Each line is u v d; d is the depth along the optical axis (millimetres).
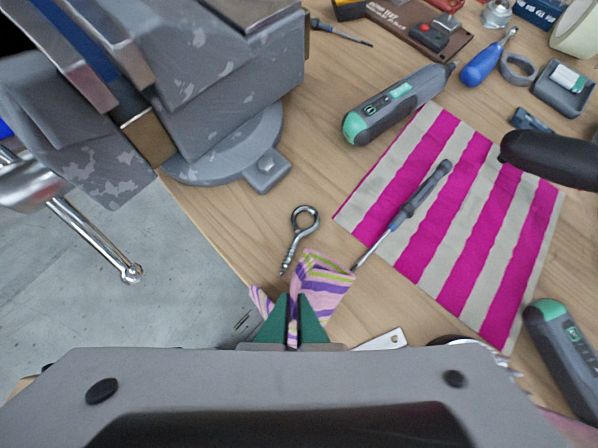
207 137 234
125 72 140
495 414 67
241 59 196
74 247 1068
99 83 125
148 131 200
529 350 220
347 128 270
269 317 126
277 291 225
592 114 353
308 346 104
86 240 192
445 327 223
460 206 271
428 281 237
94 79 123
